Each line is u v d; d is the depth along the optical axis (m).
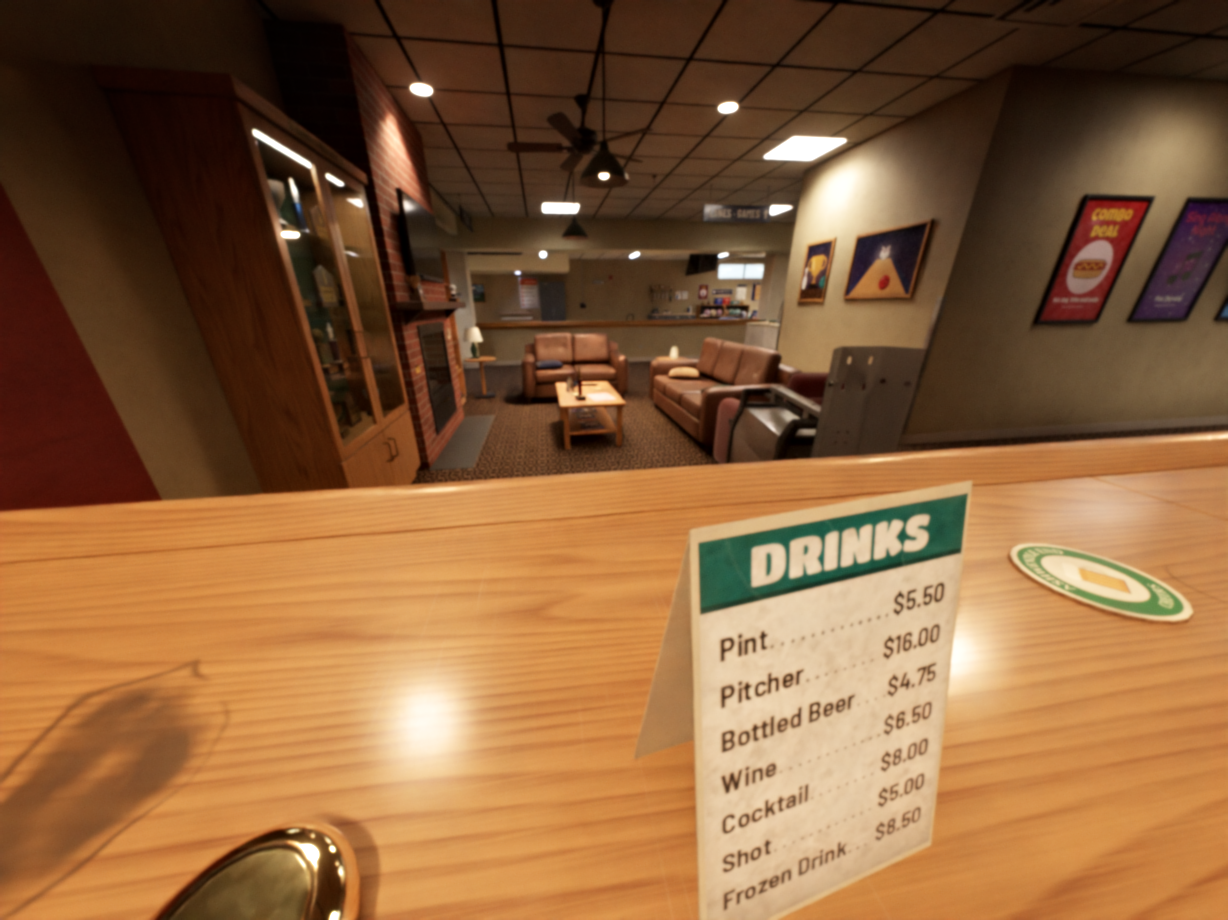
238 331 1.664
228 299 1.615
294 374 1.757
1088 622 0.269
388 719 0.210
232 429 1.782
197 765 0.190
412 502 0.398
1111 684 0.225
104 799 0.177
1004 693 0.221
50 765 0.190
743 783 0.124
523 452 3.622
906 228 3.496
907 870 0.153
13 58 1.107
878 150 3.740
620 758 0.191
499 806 0.173
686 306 14.331
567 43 2.398
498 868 0.154
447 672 0.236
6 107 1.086
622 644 0.254
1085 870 0.152
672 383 4.421
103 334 1.286
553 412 4.945
